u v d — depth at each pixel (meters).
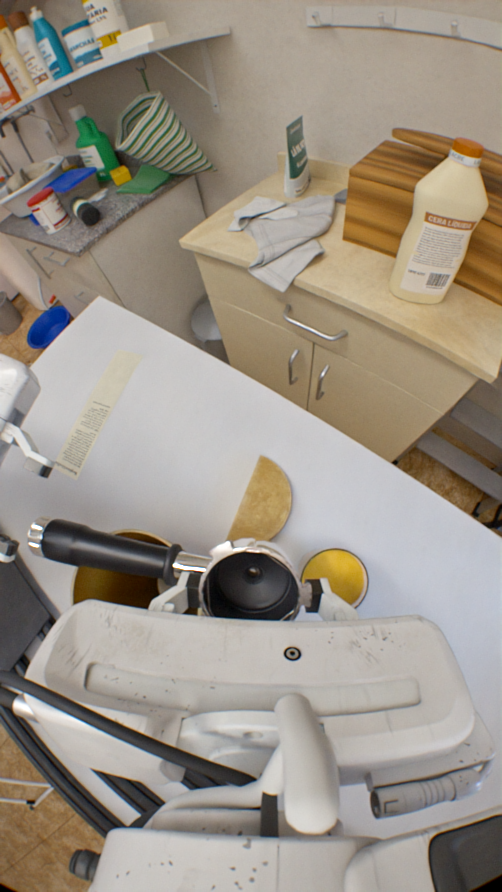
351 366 0.607
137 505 0.461
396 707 0.086
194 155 0.604
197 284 1.161
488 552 0.352
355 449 0.444
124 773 0.076
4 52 0.399
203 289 1.208
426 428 0.598
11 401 0.192
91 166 0.824
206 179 0.819
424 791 0.056
